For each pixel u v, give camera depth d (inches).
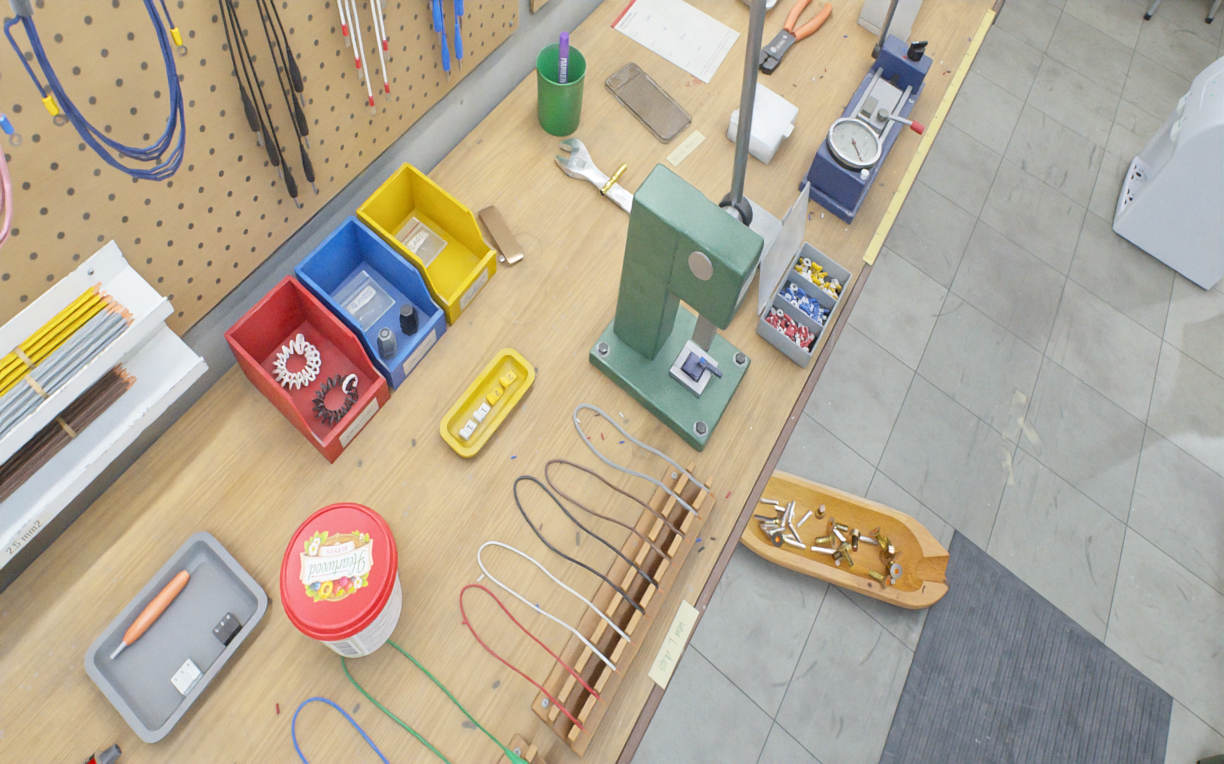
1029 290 88.84
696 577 32.31
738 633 64.95
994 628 67.84
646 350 35.73
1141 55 115.74
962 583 69.58
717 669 63.26
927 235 91.18
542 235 40.45
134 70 23.66
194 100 26.06
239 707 27.77
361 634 26.62
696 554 32.81
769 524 67.76
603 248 40.54
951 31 54.38
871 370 80.33
